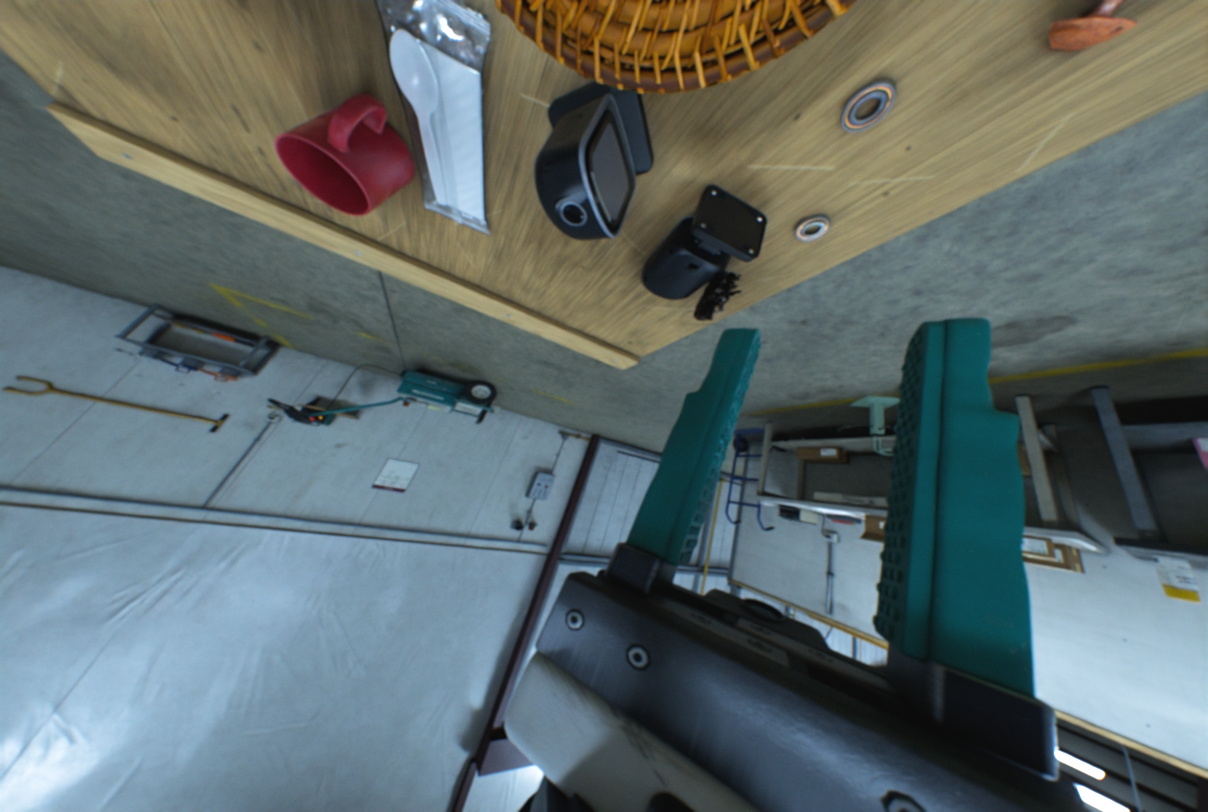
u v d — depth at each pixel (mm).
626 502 5222
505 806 3647
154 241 1772
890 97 226
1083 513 1629
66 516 2610
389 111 308
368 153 304
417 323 2169
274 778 2880
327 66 281
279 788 2886
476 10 228
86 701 2496
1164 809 6735
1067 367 1317
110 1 265
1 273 2651
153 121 370
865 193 297
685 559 77
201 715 2752
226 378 3089
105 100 356
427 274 545
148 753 2585
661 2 112
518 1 117
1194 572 1346
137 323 2774
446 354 2681
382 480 3645
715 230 303
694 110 260
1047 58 199
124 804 2489
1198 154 627
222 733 2785
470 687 3723
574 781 52
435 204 409
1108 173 683
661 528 77
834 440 2323
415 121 312
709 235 298
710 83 129
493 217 411
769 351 1644
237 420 3166
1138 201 720
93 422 2733
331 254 1558
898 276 1042
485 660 3859
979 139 243
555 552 4344
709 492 88
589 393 2972
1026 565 1698
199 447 3006
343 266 1643
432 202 407
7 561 2440
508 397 3757
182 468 2929
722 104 253
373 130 307
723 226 308
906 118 240
